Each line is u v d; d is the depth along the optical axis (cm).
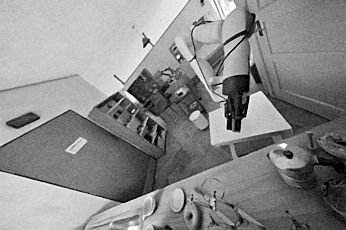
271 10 73.8
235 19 26.6
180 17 303.8
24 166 99.9
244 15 25.6
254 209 32.6
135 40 324.7
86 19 137.3
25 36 99.0
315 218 24.8
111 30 195.2
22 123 111.1
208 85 63.1
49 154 117.2
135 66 614.9
